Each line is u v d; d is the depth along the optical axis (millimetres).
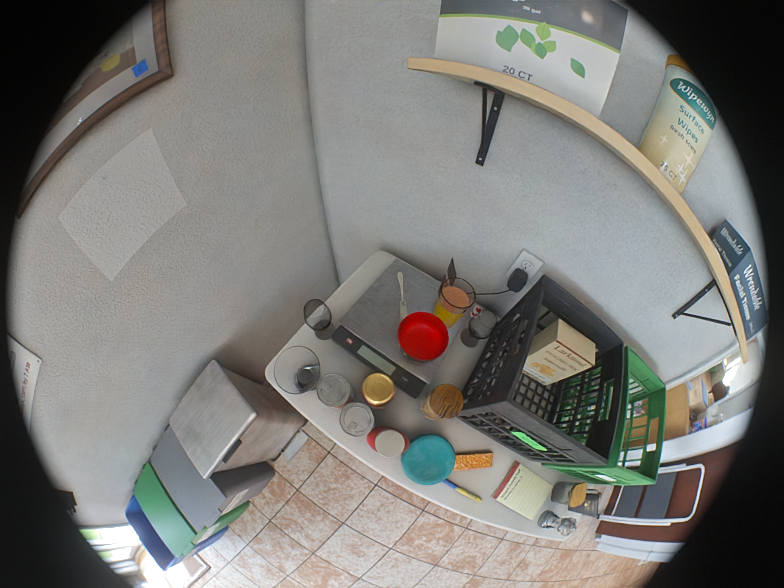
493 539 682
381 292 649
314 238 925
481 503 373
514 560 541
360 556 648
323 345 597
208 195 408
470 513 359
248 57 219
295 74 359
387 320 601
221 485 448
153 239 315
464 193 480
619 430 229
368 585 509
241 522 652
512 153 334
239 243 593
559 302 429
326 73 368
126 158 145
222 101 267
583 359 375
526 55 105
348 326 585
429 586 500
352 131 506
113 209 173
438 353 529
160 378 455
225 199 464
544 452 331
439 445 421
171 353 486
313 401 512
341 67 340
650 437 593
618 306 361
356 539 719
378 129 464
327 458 989
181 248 408
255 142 433
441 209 558
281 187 618
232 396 559
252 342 885
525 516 325
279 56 276
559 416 479
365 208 731
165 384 481
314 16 200
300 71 361
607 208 262
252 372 977
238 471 622
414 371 529
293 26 213
